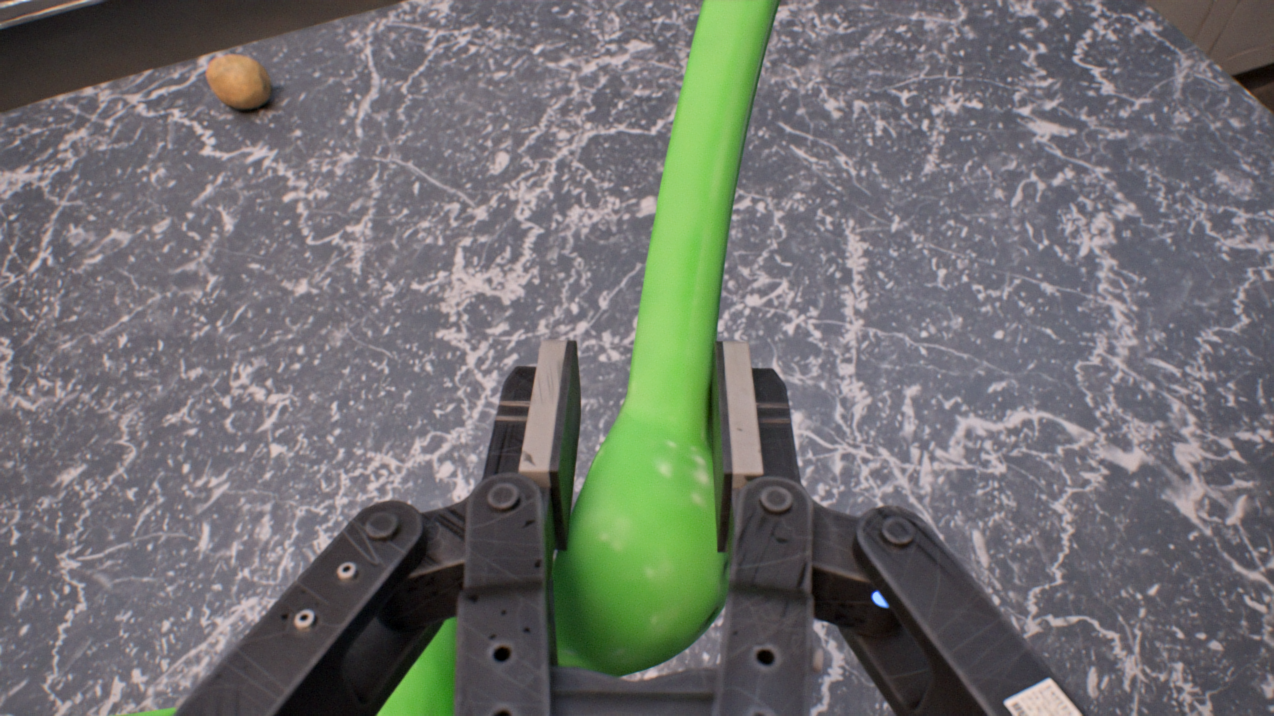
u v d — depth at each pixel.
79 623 0.499
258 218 0.672
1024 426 0.539
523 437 0.155
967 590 0.124
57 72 0.920
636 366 0.177
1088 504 0.509
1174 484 0.512
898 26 0.761
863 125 0.694
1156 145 0.666
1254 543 0.490
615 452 0.168
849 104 0.708
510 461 0.150
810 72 0.732
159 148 0.724
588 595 0.160
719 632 0.479
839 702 0.456
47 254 0.664
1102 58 0.725
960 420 0.544
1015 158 0.666
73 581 0.514
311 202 0.678
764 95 0.719
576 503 0.162
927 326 0.584
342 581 0.126
